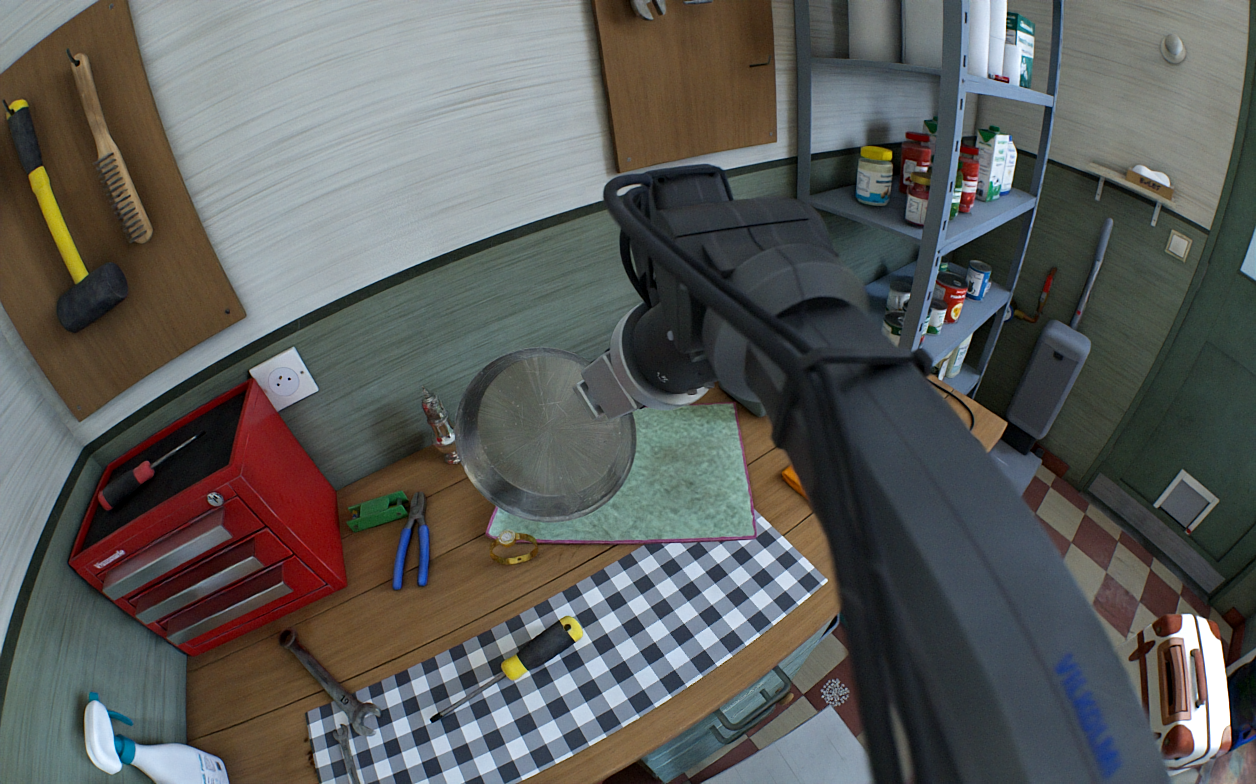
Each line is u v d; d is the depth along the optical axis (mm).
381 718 431
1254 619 488
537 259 725
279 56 372
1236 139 359
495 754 399
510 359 358
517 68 539
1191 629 439
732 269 131
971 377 1398
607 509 638
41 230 264
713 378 237
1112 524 1164
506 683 464
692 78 655
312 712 431
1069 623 51
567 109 609
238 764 362
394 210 567
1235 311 559
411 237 601
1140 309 899
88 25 182
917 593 66
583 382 324
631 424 363
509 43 512
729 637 476
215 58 325
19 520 250
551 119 607
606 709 432
